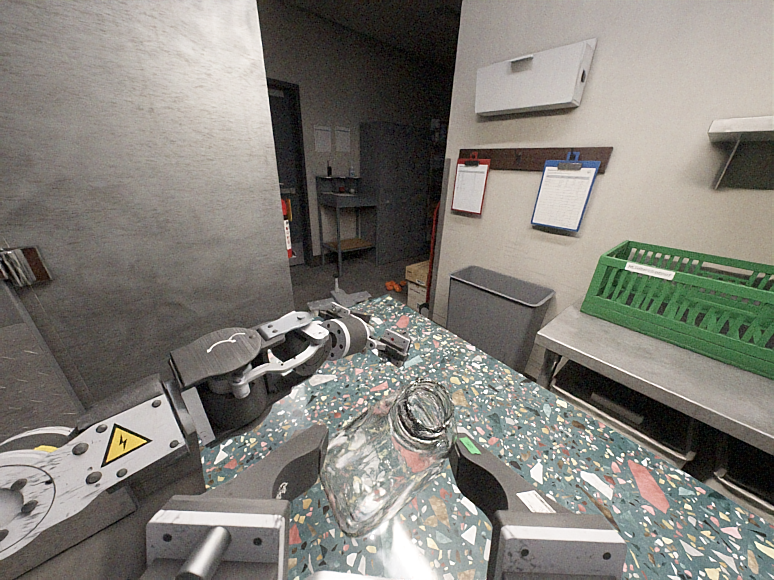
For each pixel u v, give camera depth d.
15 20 0.601
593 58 1.135
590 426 0.634
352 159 3.598
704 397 0.616
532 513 0.100
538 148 1.352
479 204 1.632
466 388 0.727
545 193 1.347
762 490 0.935
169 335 0.996
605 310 0.915
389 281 3.391
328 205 3.273
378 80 3.473
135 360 0.953
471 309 1.544
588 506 0.481
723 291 0.707
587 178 1.206
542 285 1.515
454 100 1.650
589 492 0.502
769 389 0.650
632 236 1.176
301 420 0.614
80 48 0.668
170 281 0.944
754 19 0.838
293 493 0.134
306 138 3.132
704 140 0.966
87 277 0.807
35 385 0.779
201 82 0.829
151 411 0.205
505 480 0.128
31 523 0.164
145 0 0.709
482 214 1.689
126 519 1.065
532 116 1.355
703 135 0.965
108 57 0.700
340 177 3.432
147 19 0.721
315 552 0.407
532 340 1.490
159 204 0.859
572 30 1.164
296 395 0.679
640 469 0.546
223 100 0.877
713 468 0.648
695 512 0.480
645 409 1.140
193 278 0.986
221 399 0.249
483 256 1.754
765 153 0.879
